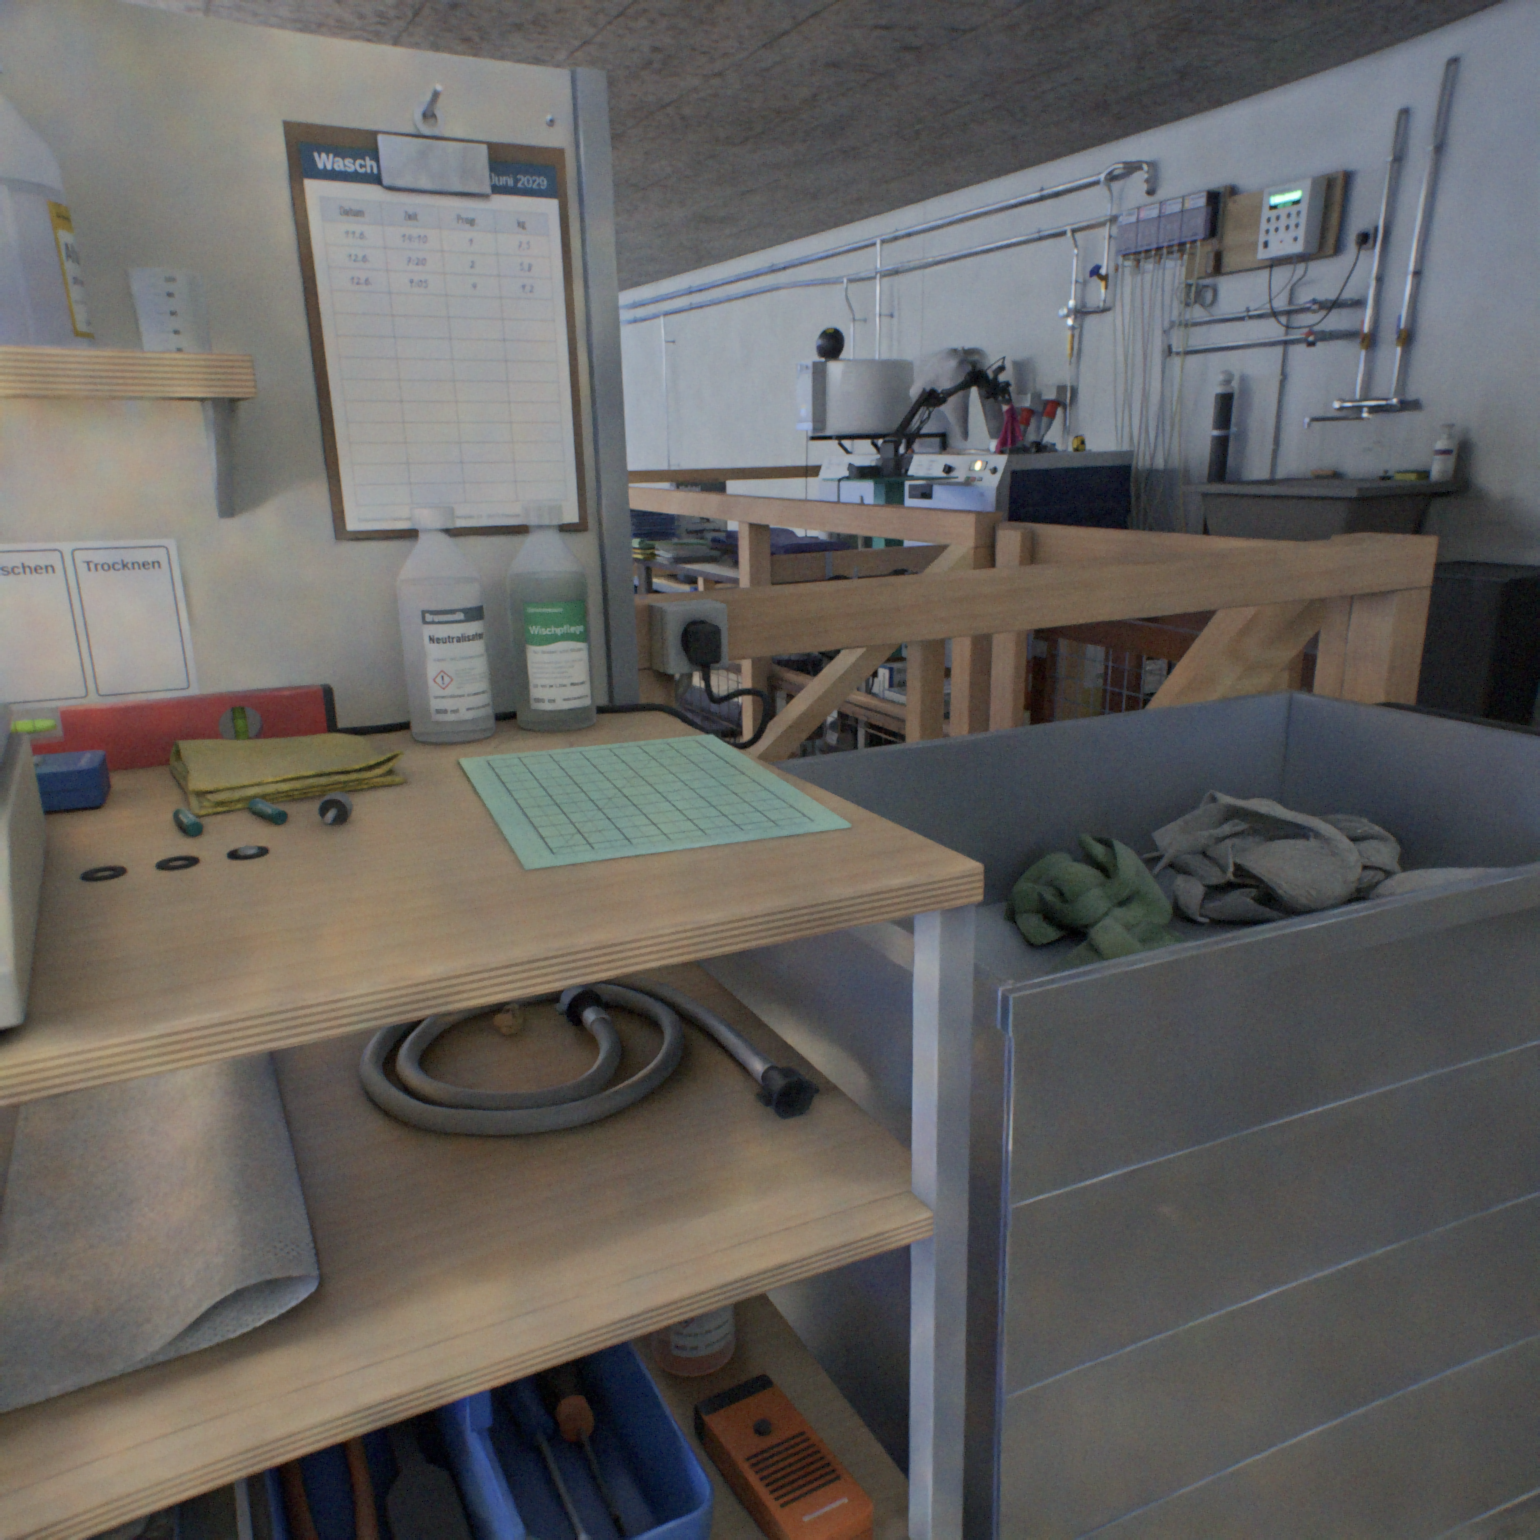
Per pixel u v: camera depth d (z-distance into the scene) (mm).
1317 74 4961
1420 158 4641
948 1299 864
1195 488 5007
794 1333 1142
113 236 1012
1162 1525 1031
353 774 970
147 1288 770
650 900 729
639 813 890
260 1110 917
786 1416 1007
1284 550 1716
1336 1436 1102
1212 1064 929
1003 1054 851
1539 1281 1188
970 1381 952
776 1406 1017
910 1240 836
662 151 5873
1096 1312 938
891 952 940
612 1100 957
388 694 1184
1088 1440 967
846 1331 1132
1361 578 1791
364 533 1137
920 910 767
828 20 4093
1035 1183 879
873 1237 821
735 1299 783
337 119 1059
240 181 1039
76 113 987
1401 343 4736
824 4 3946
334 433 1107
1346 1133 1017
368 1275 790
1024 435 6568
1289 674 2031
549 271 1152
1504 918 1038
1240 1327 1016
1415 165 4659
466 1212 849
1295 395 5202
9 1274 798
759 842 830
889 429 7034
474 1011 1127
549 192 1136
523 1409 1025
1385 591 1820
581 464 1207
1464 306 4555
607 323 1178
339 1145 934
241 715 1079
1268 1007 941
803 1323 1215
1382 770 1610
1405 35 4599
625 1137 933
